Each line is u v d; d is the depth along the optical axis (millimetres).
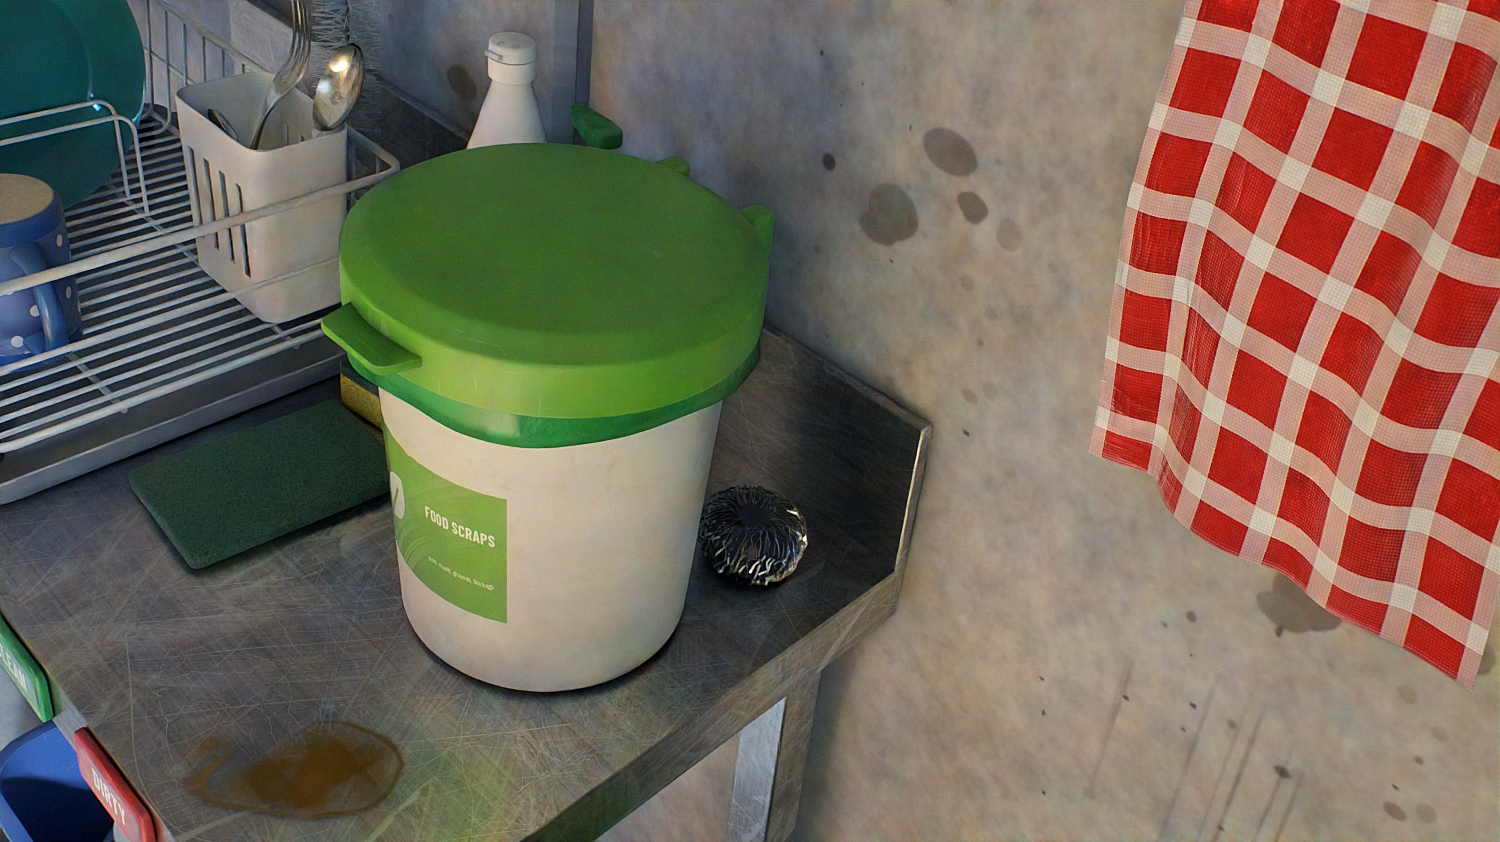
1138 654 824
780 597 891
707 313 702
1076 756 881
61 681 762
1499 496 580
